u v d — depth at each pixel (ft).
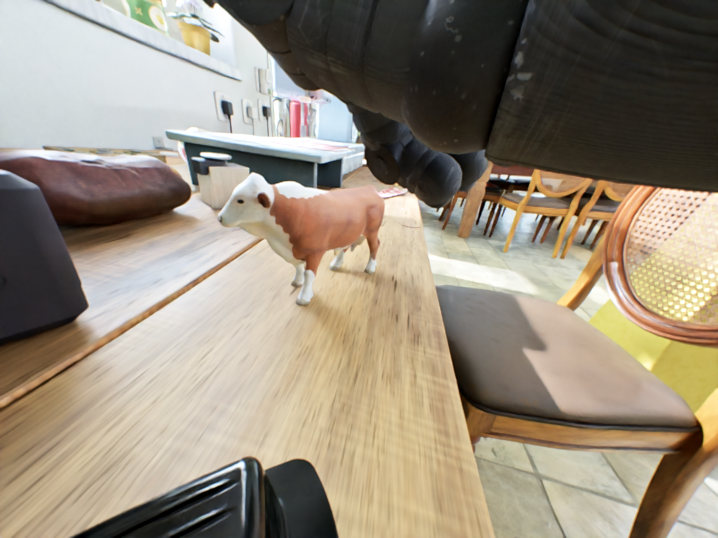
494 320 2.451
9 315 0.451
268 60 4.433
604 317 3.641
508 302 2.778
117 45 2.327
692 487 2.049
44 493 0.314
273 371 0.459
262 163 1.452
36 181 0.758
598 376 2.000
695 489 2.054
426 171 0.269
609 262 2.639
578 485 2.941
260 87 4.210
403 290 0.746
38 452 0.346
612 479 3.050
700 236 2.206
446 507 0.322
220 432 0.368
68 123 2.070
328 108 2.768
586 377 1.980
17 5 1.847
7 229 0.422
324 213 0.579
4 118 1.809
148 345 0.491
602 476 3.057
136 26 2.384
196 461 0.338
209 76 3.256
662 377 3.157
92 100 2.189
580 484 2.952
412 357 0.520
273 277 0.740
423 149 0.272
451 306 2.612
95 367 0.446
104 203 0.851
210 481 0.232
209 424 0.376
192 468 0.332
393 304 0.678
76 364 0.451
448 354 0.541
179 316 0.564
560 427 1.819
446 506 0.323
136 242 0.851
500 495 2.747
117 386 0.419
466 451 0.377
